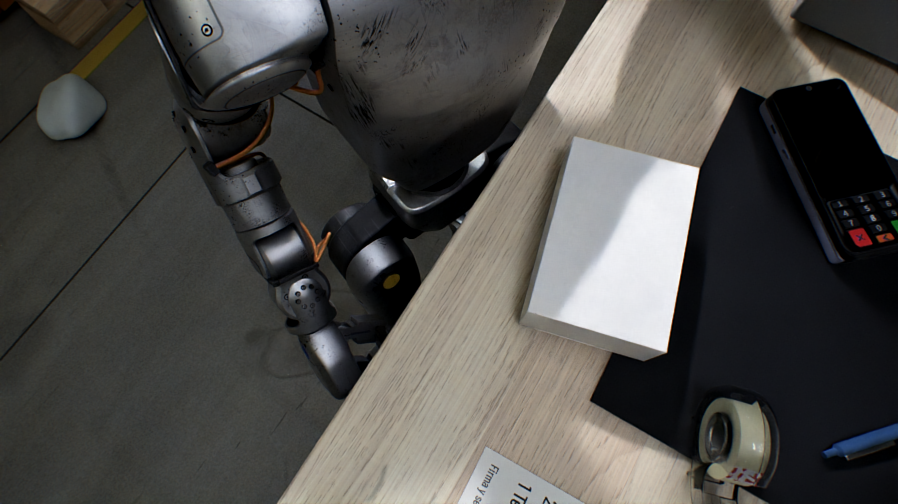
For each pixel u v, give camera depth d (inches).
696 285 17.71
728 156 19.16
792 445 16.30
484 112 17.99
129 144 58.77
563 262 15.91
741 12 21.26
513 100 19.42
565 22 65.06
